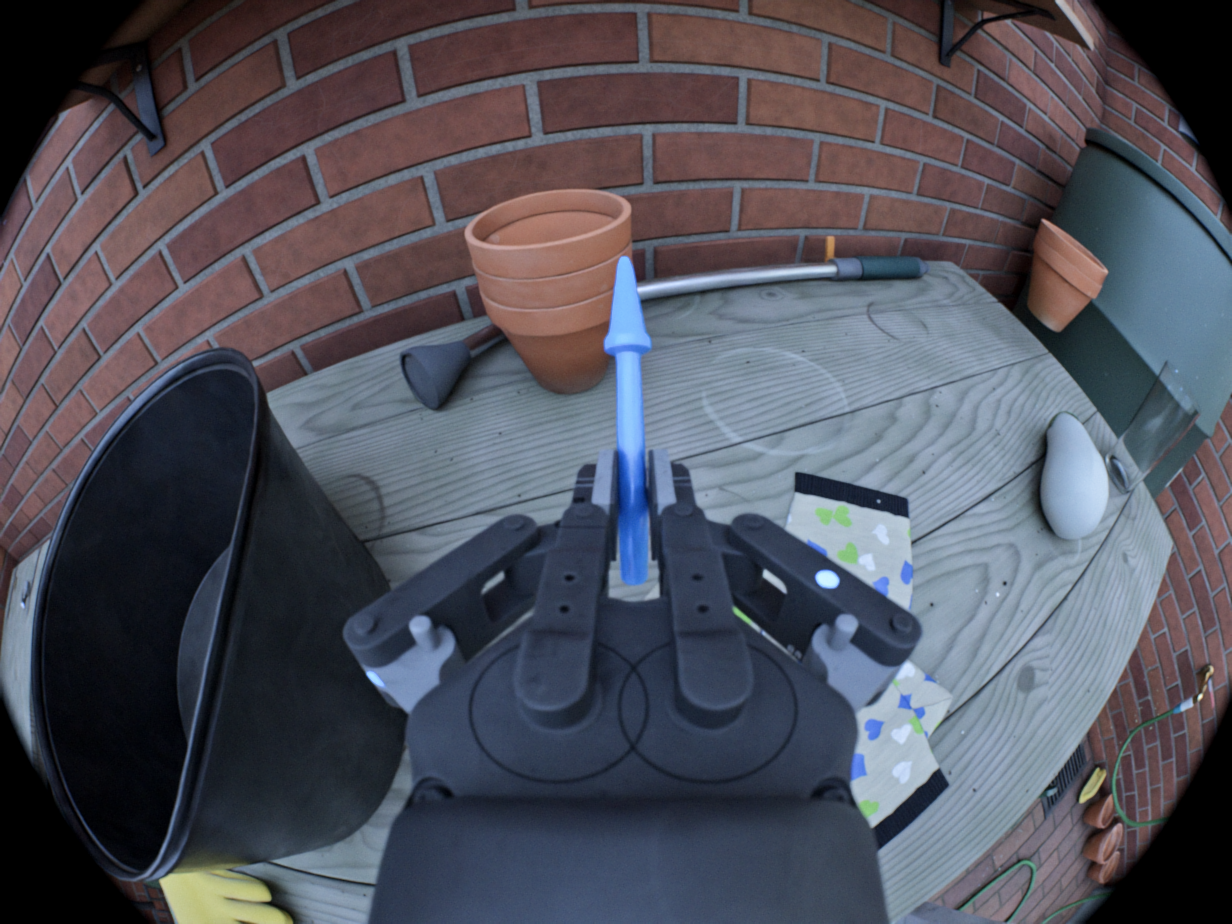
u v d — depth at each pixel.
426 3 0.175
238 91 0.153
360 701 0.148
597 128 0.326
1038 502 0.247
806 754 0.054
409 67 0.224
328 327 0.394
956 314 0.417
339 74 0.198
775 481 0.283
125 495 0.161
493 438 0.319
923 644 0.201
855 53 0.268
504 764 0.055
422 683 0.075
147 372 0.299
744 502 0.274
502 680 0.070
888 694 0.181
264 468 0.116
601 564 0.096
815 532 0.255
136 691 0.125
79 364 0.208
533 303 0.247
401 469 0.306
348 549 0.190
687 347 0.372
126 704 0.106
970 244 0.534
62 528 0.095
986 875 0.385
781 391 0.335
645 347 0.158
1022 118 0.301
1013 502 0.251
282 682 0.099
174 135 0.139
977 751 0.148
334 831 0.118
